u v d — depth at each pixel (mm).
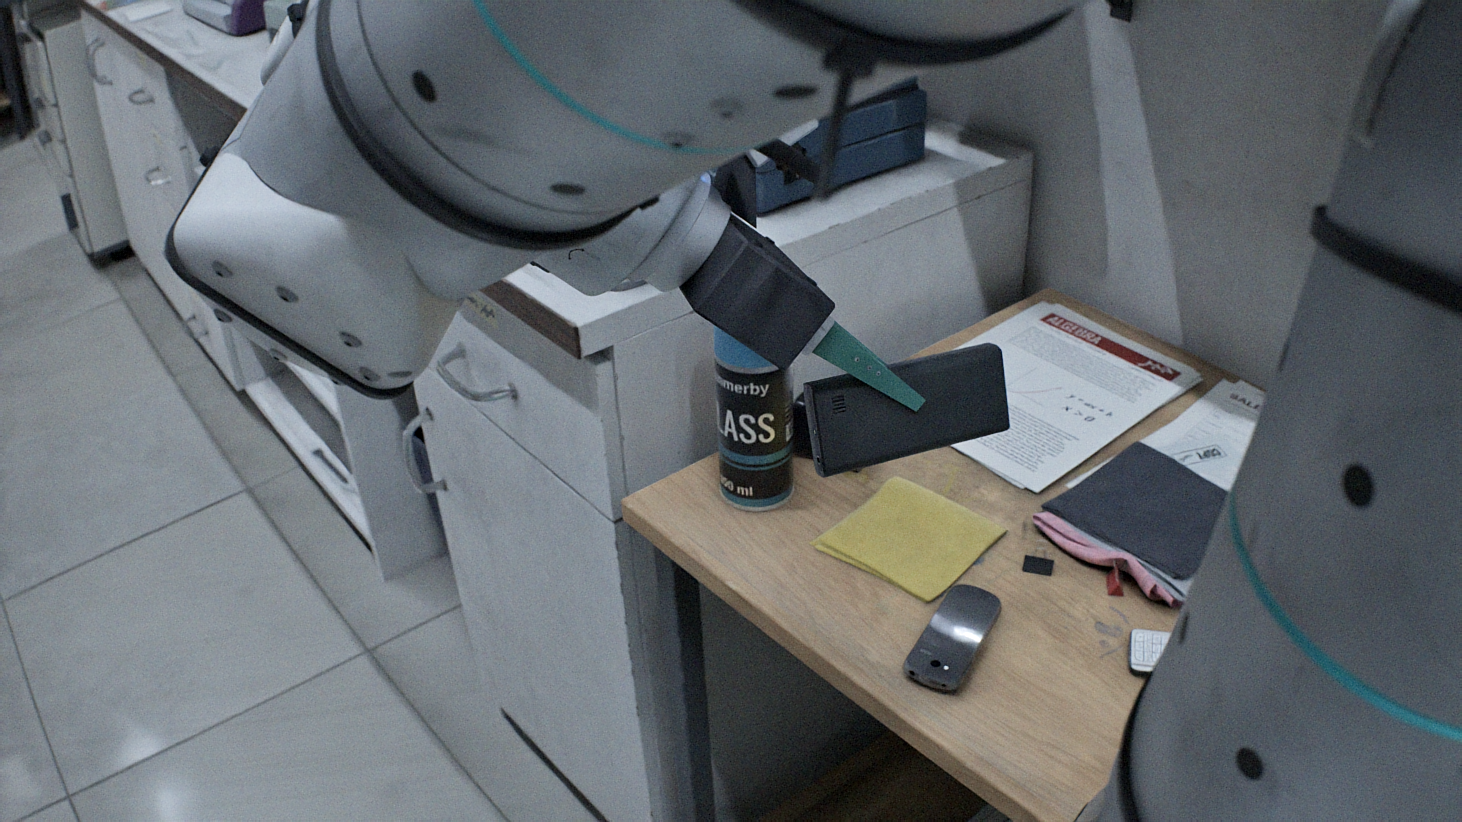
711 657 1324
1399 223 164
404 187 265
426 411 1431
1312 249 1093
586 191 258
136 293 3098
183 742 1729
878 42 180
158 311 2995
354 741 1750
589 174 246
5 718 1736
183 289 2626
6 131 4656
